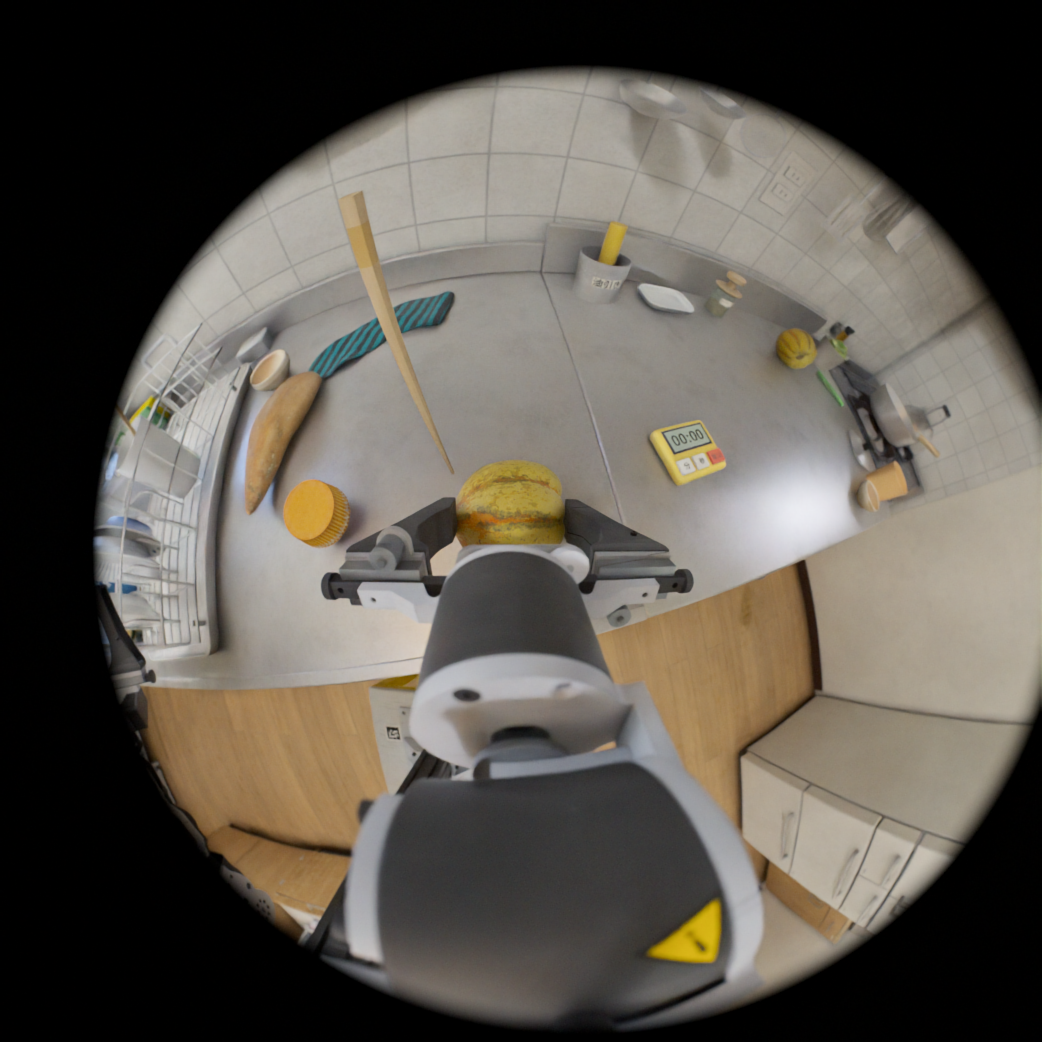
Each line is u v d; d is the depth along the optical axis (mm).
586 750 74
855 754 677
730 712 1170
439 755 61
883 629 883
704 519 306
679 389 339
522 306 317
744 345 414
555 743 61
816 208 153
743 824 995
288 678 176
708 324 401
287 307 196
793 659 1310
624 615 136
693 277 376
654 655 1144
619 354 330
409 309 278
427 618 98
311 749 725
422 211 176
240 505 188
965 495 431
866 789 477
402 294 284
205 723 496
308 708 770
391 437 248
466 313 296
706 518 307
